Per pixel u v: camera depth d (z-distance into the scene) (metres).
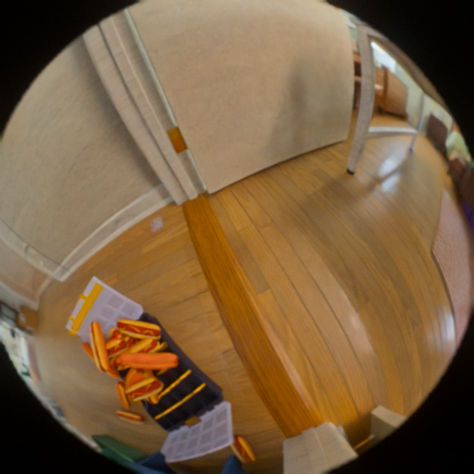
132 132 0.329
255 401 0.236
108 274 0.529
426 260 0.247
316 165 0.580
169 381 0.280
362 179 0.492
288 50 0.216
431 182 0.359
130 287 0.475
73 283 0.566
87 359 0.330
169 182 0.520
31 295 0.499
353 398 0.156
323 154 0.613
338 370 0.227
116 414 0.189
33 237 0.330
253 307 0.365
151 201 0.613
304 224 0.454
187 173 0.525
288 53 0.227
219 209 0.558
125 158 0.432
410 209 0.360
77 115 0.207
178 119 0.333
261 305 0.367
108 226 0.585
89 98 0.193
